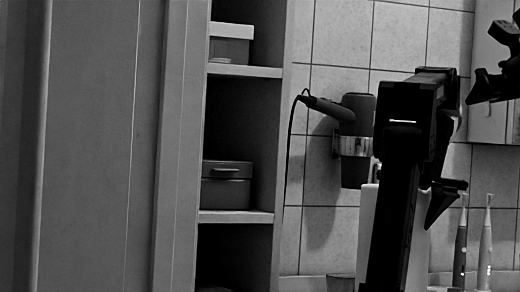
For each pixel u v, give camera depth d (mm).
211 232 2160
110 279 1274
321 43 2327
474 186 2552
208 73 1893
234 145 2089
